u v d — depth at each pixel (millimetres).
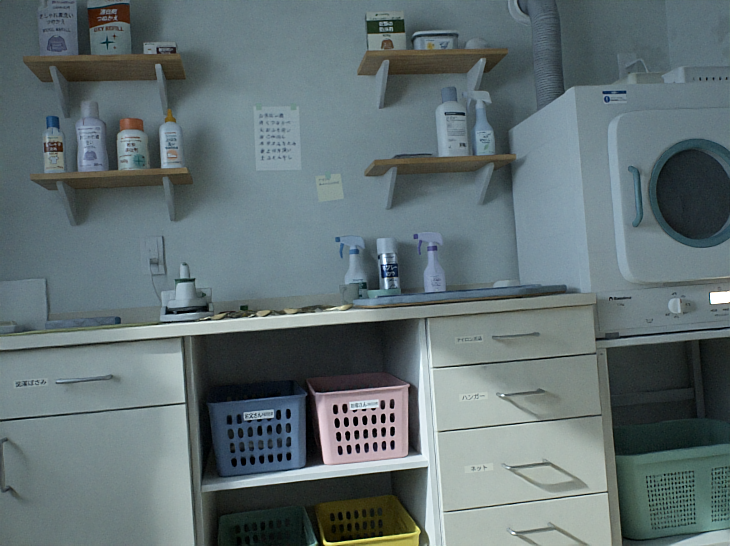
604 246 1907
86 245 2205
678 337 1909
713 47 2313
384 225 2357
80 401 1635
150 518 1650
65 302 2189
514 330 1807
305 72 2335
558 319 1827
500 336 1762
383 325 2267
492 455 1785
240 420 2249
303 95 2331
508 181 2431
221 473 1759
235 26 2304
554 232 2091
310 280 2311
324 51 2348
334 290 2322
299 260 2308
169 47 2156
